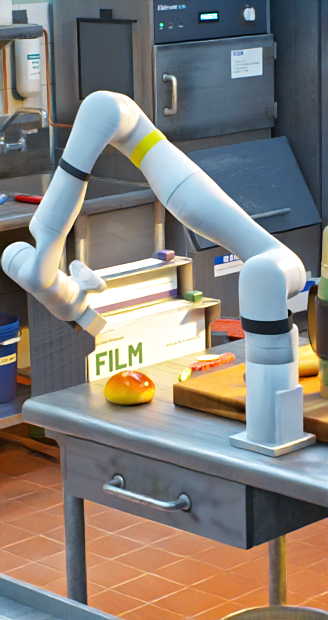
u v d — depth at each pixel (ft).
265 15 21.348
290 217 21.119
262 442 9.934
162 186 9.987
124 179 20.605
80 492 10.927
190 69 20.433
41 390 11.848
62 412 10.875
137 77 20.136
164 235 20.019
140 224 19.762
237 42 20.953
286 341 9.804
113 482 10.588
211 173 20.531
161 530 17.386
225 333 18.423
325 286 10.322
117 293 11.993
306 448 9.995
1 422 18.583
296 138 21.723
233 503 9.989
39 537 17.264
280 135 21.898
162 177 9.997
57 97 21.270
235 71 20.993
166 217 20.226
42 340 11.746
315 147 21.537
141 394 10.913
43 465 19.499
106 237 19.404
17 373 20.271
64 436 11.021
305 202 21.400
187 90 20.447
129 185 20.208
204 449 10.052
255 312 9.781
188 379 11.515
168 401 11.011
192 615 15.280
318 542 16.962
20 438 20.526
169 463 10.312
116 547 16.949
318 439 10.101
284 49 21.603
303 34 21.348
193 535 17.225
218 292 20.401
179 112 20.402
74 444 10.885
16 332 19.138
